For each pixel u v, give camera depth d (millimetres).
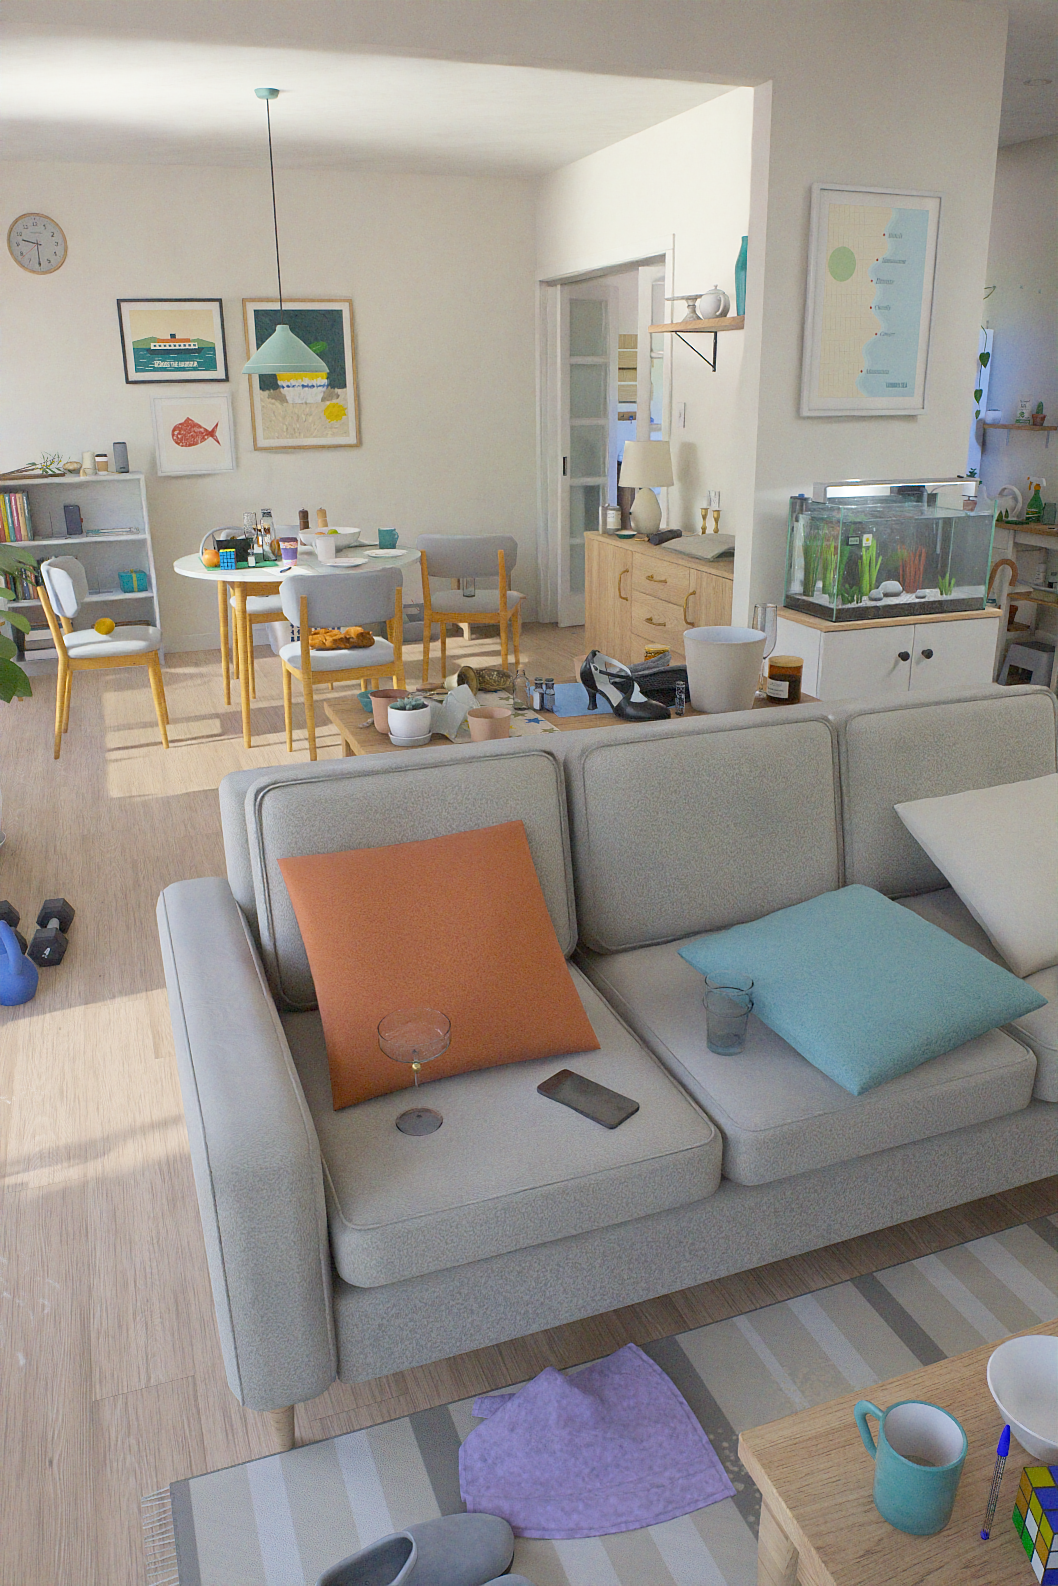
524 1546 1520
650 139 5334
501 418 7055
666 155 5216
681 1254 1757
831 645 3630
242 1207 1429
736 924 2273
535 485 7267
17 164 5760
